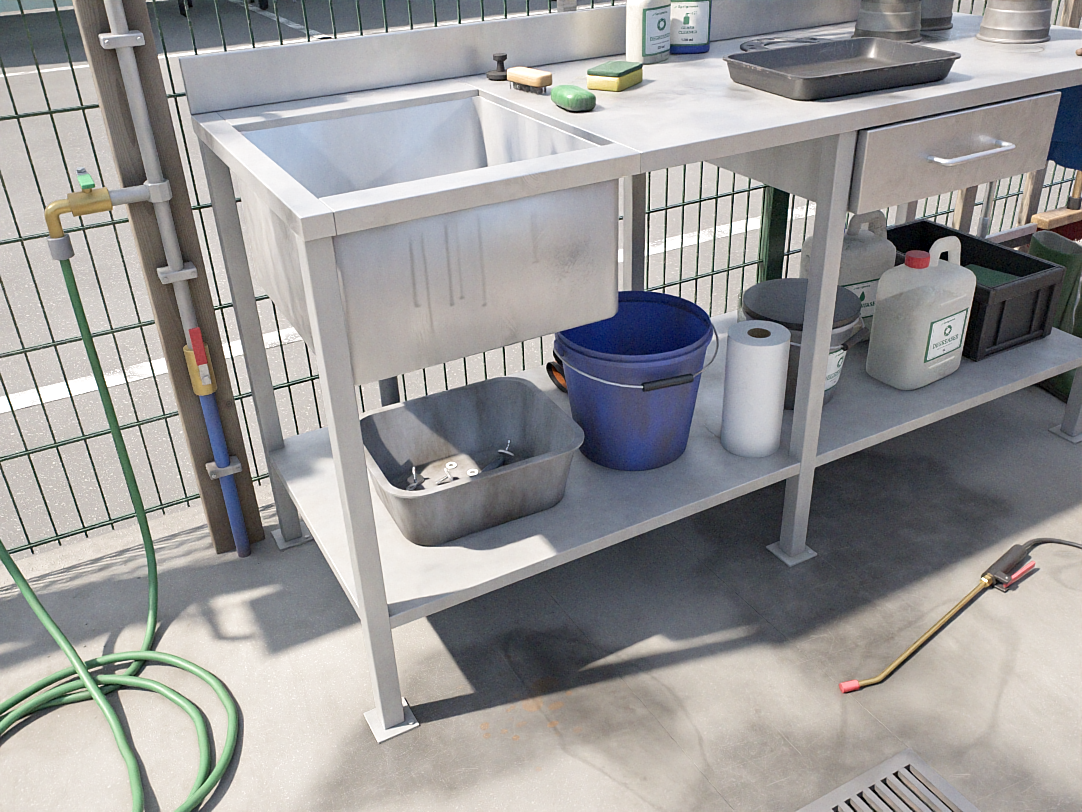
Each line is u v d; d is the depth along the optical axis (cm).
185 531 203.8
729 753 148.9
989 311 202.5
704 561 189.0
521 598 181.5
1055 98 166.2
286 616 179.5
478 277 131.9
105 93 151.4
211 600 184.1
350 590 151.1
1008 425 228.6
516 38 180.2
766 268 252.3
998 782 142.6
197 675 165.8
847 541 192.9
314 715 158.4
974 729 151.2
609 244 140.2
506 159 166.5
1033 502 201.9
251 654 171.2
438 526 157.3
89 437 185.8
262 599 183.9
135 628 178.1
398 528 164.6
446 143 170.5
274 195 119.7
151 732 156.5
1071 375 235.7
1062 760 145.6
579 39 186.5
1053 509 199.6
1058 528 194.1
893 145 152.0
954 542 191.4
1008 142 161.8
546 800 142.7
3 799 146.2
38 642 175.8
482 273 131.9
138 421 189.7
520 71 163.6
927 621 172.4
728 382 176.0
